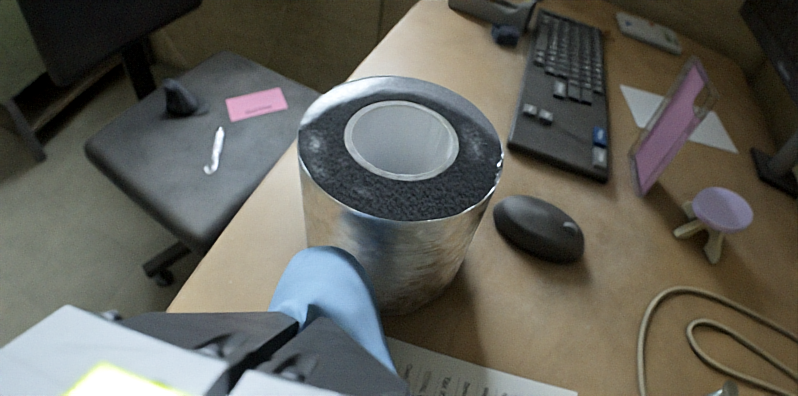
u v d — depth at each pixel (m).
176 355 0.072
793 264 0.466
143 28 0.797
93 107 1.467
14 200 1.145
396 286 0.314
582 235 0.409
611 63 0.702
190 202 0.718
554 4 0.827
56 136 1.347
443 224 0.258
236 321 0.108
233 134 0.835
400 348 0.341
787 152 0.540
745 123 0.675
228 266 0.365
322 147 0.277
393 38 0.635
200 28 1.465
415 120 0.325
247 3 1.311
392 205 0.255
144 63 0.897
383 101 0.315
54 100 1.310
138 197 0.722
